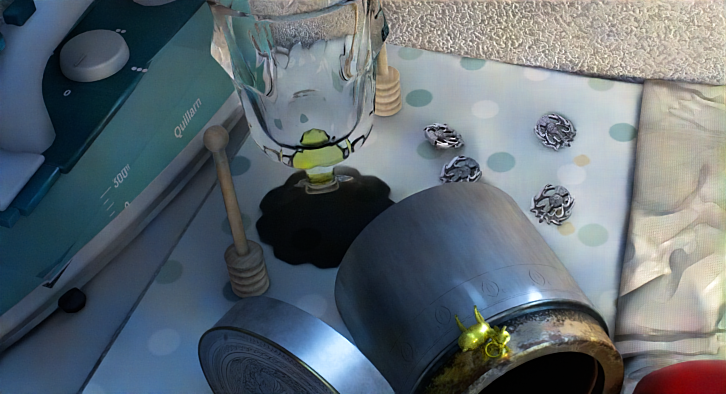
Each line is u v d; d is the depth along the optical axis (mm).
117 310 593
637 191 629
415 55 739
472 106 696
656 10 734
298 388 439
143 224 633
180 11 679
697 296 566
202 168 682
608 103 694
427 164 656
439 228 477
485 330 428
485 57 801
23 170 560
